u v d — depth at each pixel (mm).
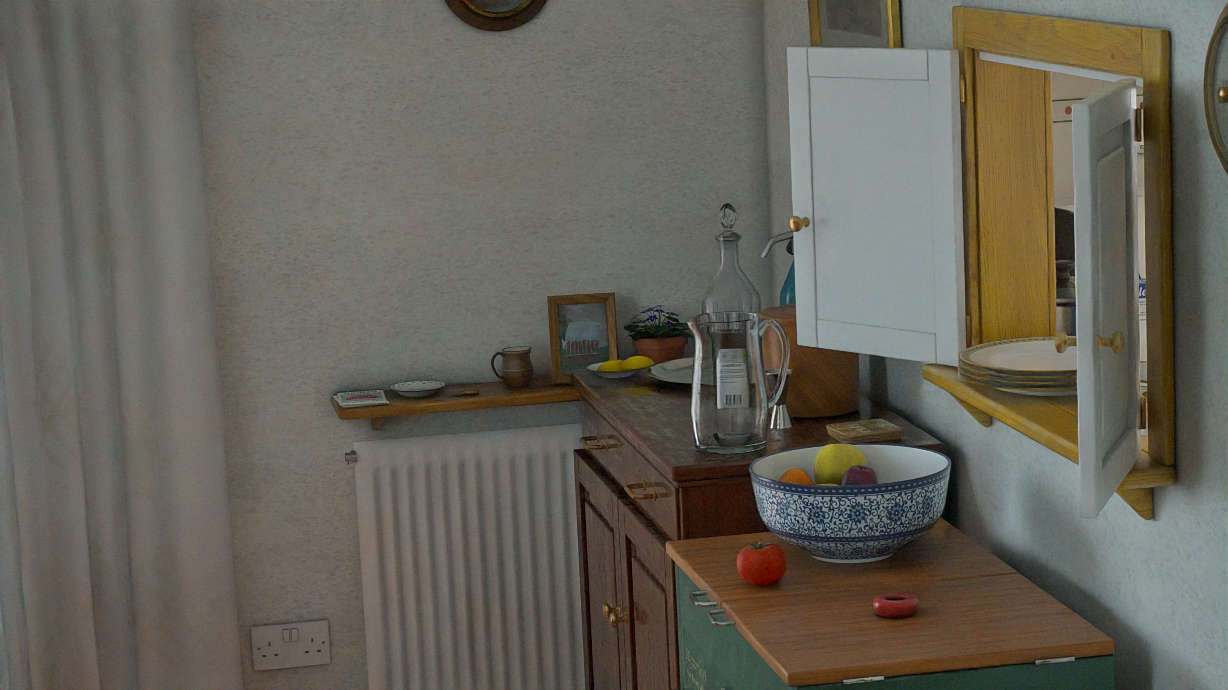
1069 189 5323
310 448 5129
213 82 4991
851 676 3293
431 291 5126
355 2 5016
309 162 5046
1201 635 3271
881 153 4059
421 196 5094
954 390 3908
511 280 5151
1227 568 3178
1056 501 3743
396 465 5088
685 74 5152
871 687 3302
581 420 4883
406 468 5090
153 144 4912
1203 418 3214
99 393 4951
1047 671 3342
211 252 5038
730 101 5177
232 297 5058
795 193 4204
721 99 5173
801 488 3703
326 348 5105
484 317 5152
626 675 4559
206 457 4993
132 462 5011
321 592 5175
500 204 5125
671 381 4680
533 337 5176
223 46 4984
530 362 5093
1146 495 3383
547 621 5188
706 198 5197
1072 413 3649
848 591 3634
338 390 5122
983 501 4061
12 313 4893
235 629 5063
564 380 5091
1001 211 3978
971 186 3970
